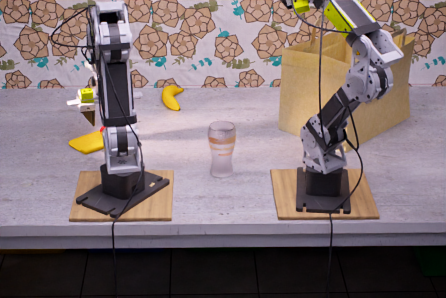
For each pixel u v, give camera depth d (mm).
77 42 2740
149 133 2516
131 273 3153
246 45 2755
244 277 3133
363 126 2434
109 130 2096
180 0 2687
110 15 2191
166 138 2487
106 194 2163
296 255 3258
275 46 2759
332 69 2360
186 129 2540
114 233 2089
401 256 3254
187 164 2349
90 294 3041
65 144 2452
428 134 2515
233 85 2813
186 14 2707
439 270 3162
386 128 2536
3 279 3119
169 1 2688
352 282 3108
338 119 2071
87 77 2792
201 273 3154
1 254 3259
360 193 2191
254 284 3096
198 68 2786
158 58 2768
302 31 2739
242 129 2541
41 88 2805
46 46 2744
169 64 2778
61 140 2475
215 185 2247
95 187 2194
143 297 3027
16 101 2714
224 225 2085
